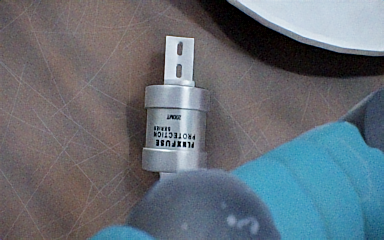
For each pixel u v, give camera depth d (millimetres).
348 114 60
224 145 218
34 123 209
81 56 212
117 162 212
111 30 213
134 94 214
